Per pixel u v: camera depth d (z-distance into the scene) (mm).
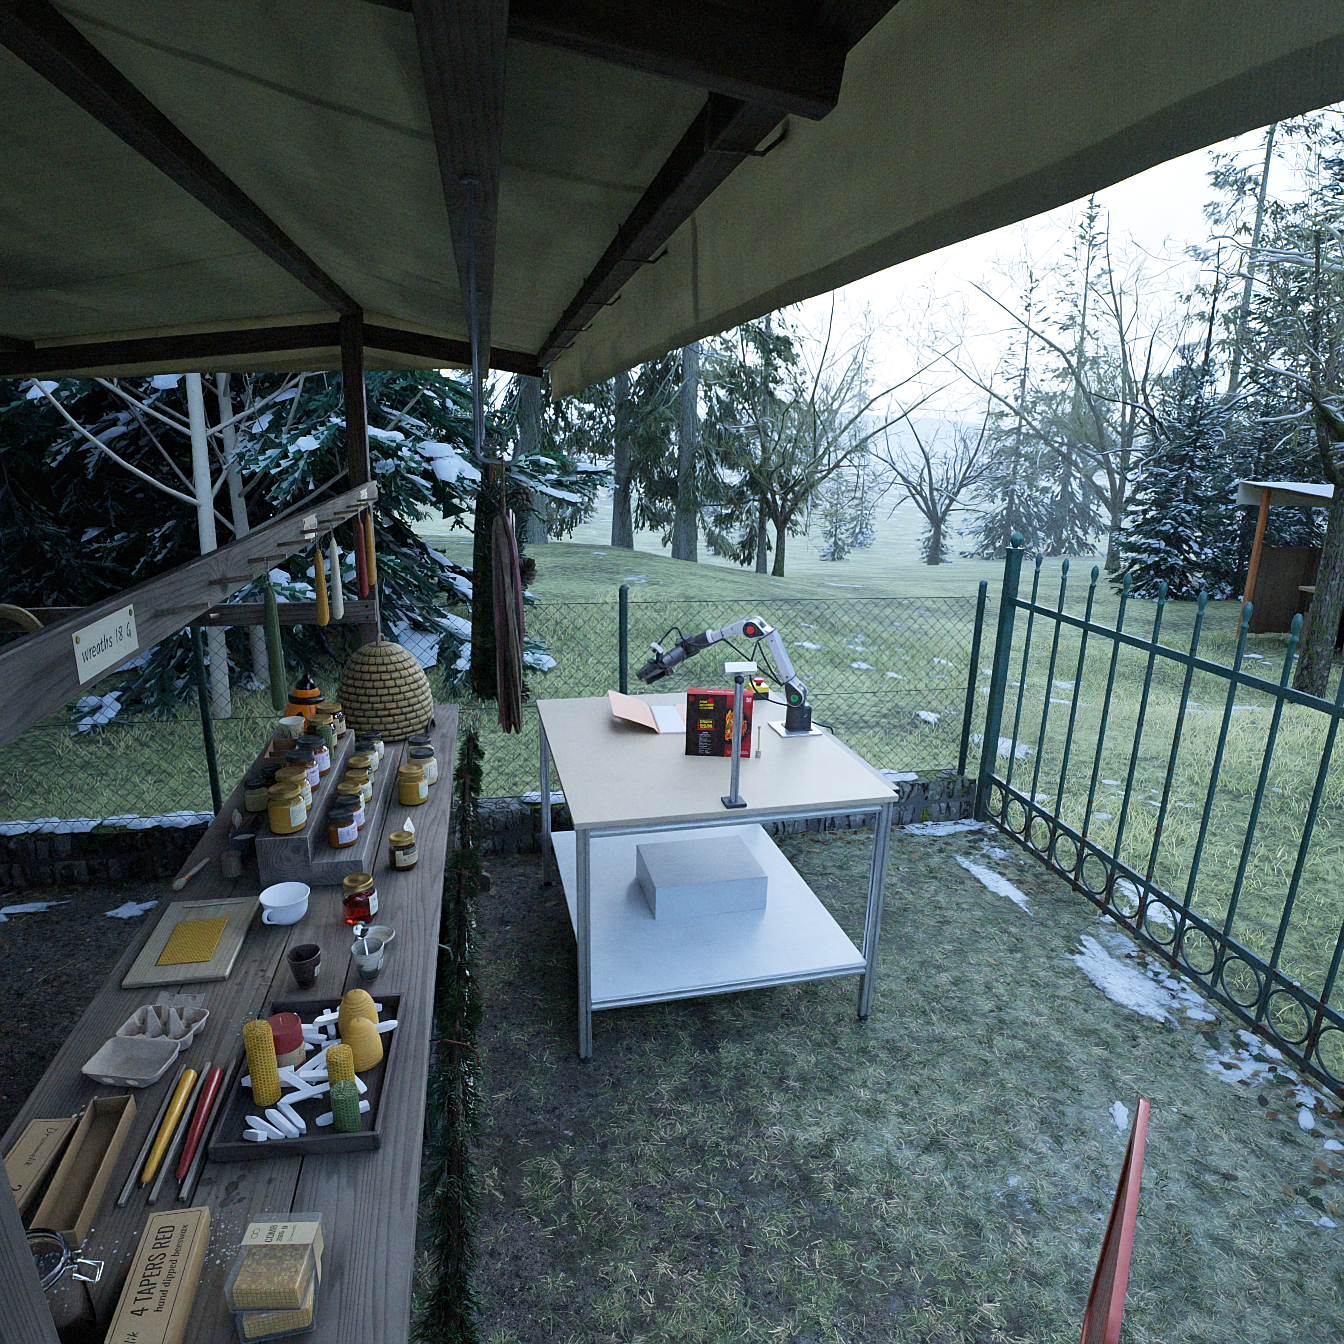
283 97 883
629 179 922
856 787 2590
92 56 892
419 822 2287
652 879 2915
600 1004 2507
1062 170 368
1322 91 246
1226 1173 2149
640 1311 1797
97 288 2019
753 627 2996
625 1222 2014
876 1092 2447
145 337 2912
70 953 2972
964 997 2867
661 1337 1741
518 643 641
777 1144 2257
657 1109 2371
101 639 848
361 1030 1374
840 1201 2075
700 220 945
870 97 529
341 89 819
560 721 3122
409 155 972
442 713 3171
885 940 3210
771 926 2875
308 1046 1412
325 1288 1016
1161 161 308
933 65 450
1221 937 2785
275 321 2982
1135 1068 2543
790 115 657
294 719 2817
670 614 8918
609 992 2513
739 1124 2323
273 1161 1200
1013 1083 2484
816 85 484
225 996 1555
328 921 1812
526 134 834
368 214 1354
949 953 3132
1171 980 2965
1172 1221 2012
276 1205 1128
